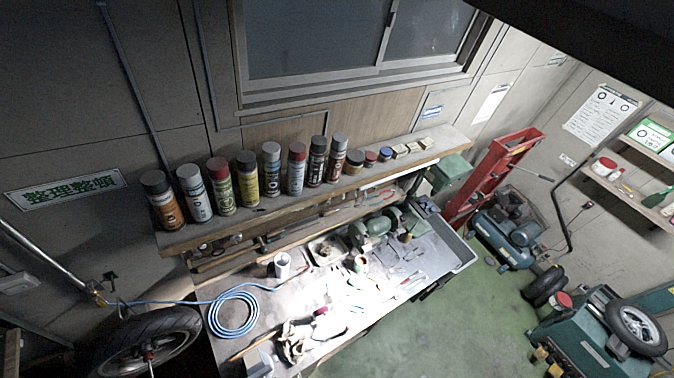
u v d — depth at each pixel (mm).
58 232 873
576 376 2293
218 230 972
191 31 683
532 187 2880
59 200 801
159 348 1347
